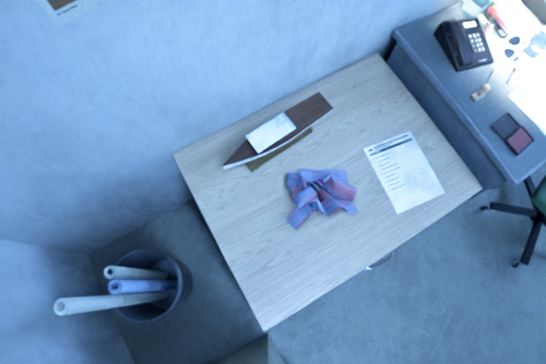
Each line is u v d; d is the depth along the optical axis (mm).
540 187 1378
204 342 1553
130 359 1493
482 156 1181
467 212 1794
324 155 1215
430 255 1713
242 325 1584
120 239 1702
